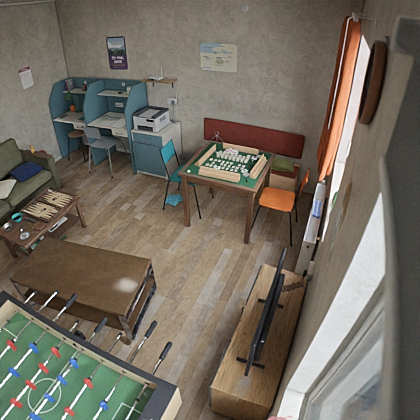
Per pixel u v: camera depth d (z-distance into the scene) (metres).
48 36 3.975
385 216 0.427
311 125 3.652
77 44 4.183
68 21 3.981
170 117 4.392
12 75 3.651
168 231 3.615
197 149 4.553
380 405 0.230
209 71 3.739
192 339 2.547
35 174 3.788
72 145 5.176
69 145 5.105
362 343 0.827
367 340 0.810
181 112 4.271
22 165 3.771
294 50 3.183
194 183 3.257
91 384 1.504
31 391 1.469
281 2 2.904
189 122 4.322
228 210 3.928
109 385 1.546
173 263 3.229
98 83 4.294
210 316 2.732
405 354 0.236
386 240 0.389
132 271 2.567
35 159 3.916
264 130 3.885
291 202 3.326
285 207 3.257
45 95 4.316
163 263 3.227
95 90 4.283
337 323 0.916
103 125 4.278
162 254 3.328
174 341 2.527
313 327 1.134
